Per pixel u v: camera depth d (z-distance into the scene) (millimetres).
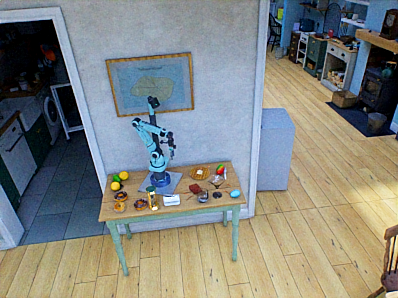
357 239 2915
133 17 2055
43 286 2660
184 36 2163
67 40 2062
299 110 5298
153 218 2350
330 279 2577
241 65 2330
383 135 4464
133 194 2451
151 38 2143
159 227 3138
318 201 3375
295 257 2778
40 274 2764
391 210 3207
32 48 5667
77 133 4999
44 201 3610
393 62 4373
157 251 2913
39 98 4333
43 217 3383
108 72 2212
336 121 4898
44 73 4858
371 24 4789
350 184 3588
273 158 3301
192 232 3090
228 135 2657
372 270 2629
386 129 4591
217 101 2468
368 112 5028
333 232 2999
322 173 3789
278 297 2467
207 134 2626
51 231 3200
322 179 3691
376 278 2564
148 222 3086
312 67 6756
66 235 3142
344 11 5716
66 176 4009
